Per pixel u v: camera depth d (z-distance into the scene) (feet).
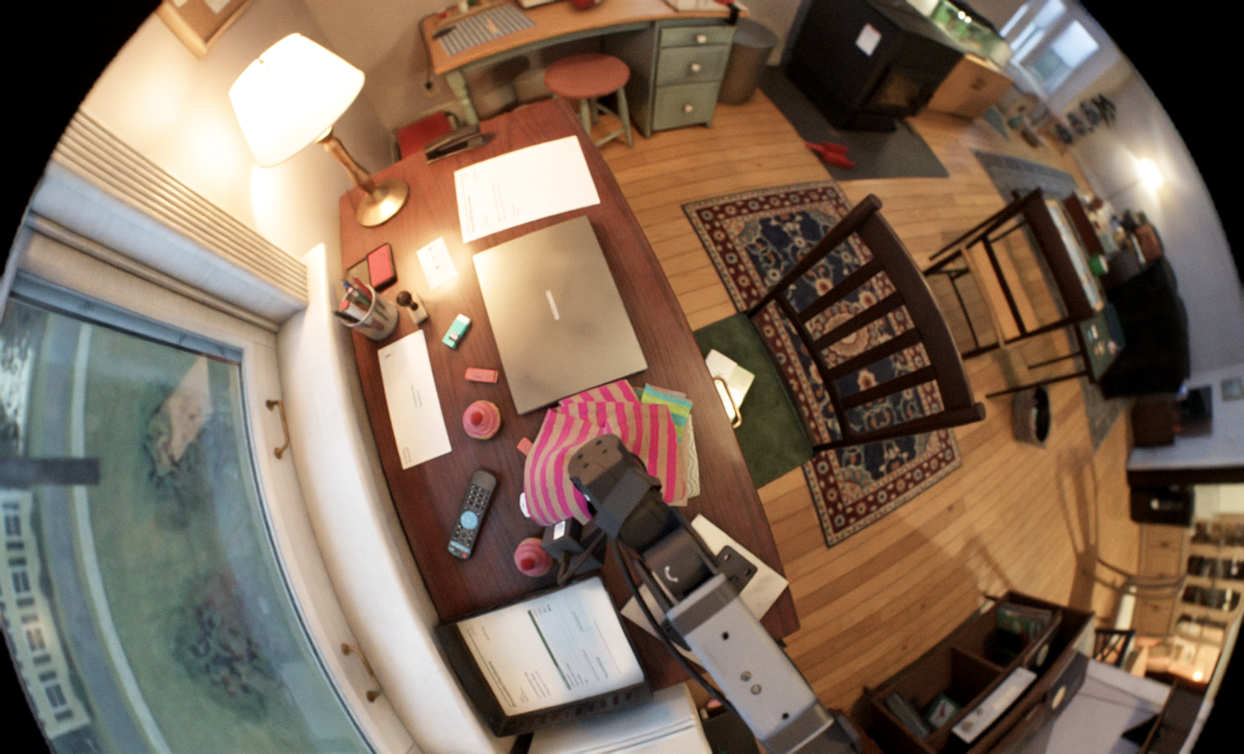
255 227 1.378
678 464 2.105
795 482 4.700
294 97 0.896
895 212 4.862
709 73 3.604
